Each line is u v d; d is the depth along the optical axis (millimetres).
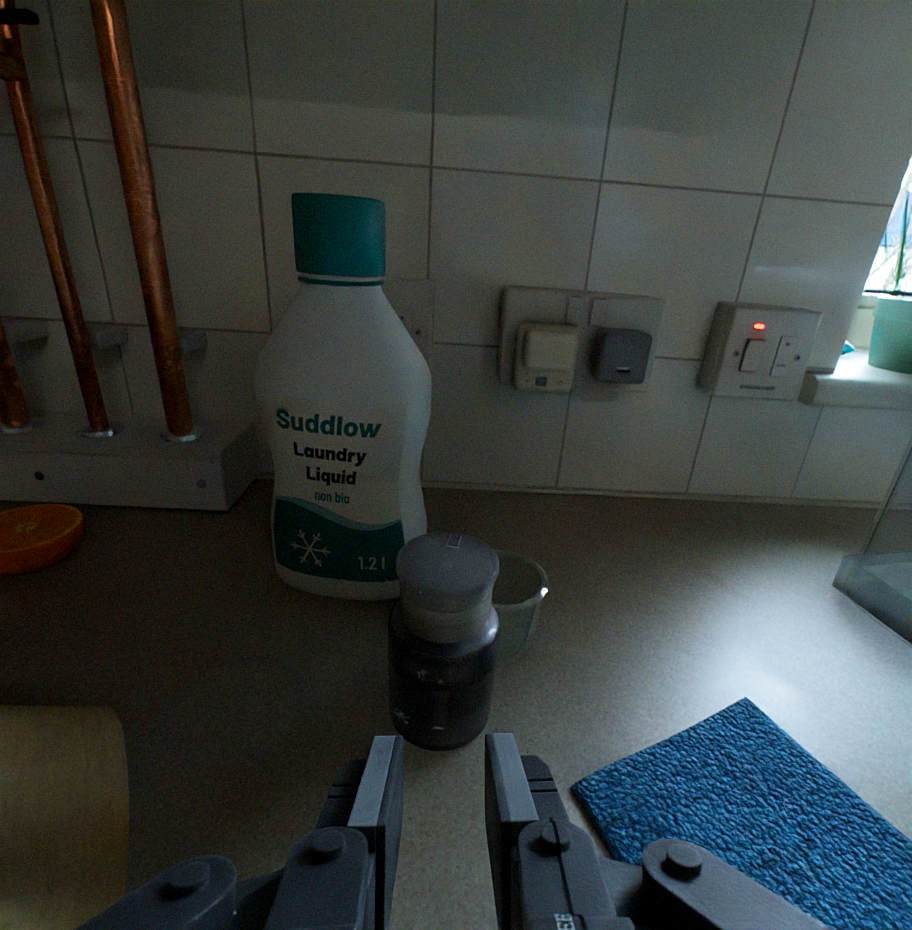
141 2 379
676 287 475
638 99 413
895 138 430
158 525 442
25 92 357
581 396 515
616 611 378
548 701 298
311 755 257
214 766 248
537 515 506
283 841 219
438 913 200
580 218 448
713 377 482
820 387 496
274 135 416
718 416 528
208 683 293
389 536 348
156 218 393
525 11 388
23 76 353
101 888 196
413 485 353
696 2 389
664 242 458
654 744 270
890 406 506
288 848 217
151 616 339
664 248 460
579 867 73
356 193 435
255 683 295
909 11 394
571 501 539
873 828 236
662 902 70
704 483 560
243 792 237
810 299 482
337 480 332
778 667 335
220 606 353
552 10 388
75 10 379
